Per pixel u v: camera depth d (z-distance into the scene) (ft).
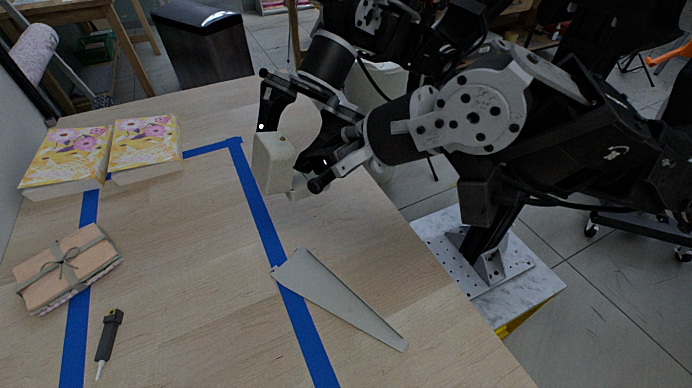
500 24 9.669
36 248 1.704
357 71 4.149
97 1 5.006
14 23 4.796
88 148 2.174
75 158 2.084
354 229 1.793
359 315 1.417
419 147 0.729
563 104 0.740
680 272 4.374
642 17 1.103
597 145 0.653
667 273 4.365
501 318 2.439
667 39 1.203
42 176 1.940
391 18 1.268
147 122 2.384
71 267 1.530
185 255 1.673
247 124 2.555
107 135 2.300
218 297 1.505
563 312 3.990
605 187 0.804
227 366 1.290
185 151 2.306
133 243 1.728
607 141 0.640
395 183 5.690
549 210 5.215
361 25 1.114
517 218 5.098
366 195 1.983
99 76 6.678
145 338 1.369
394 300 1.492
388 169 5.510
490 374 1.265
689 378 3.432
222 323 1.416
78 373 1.268
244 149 2.321
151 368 1.284
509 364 1.290
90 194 1.997
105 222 1.834
